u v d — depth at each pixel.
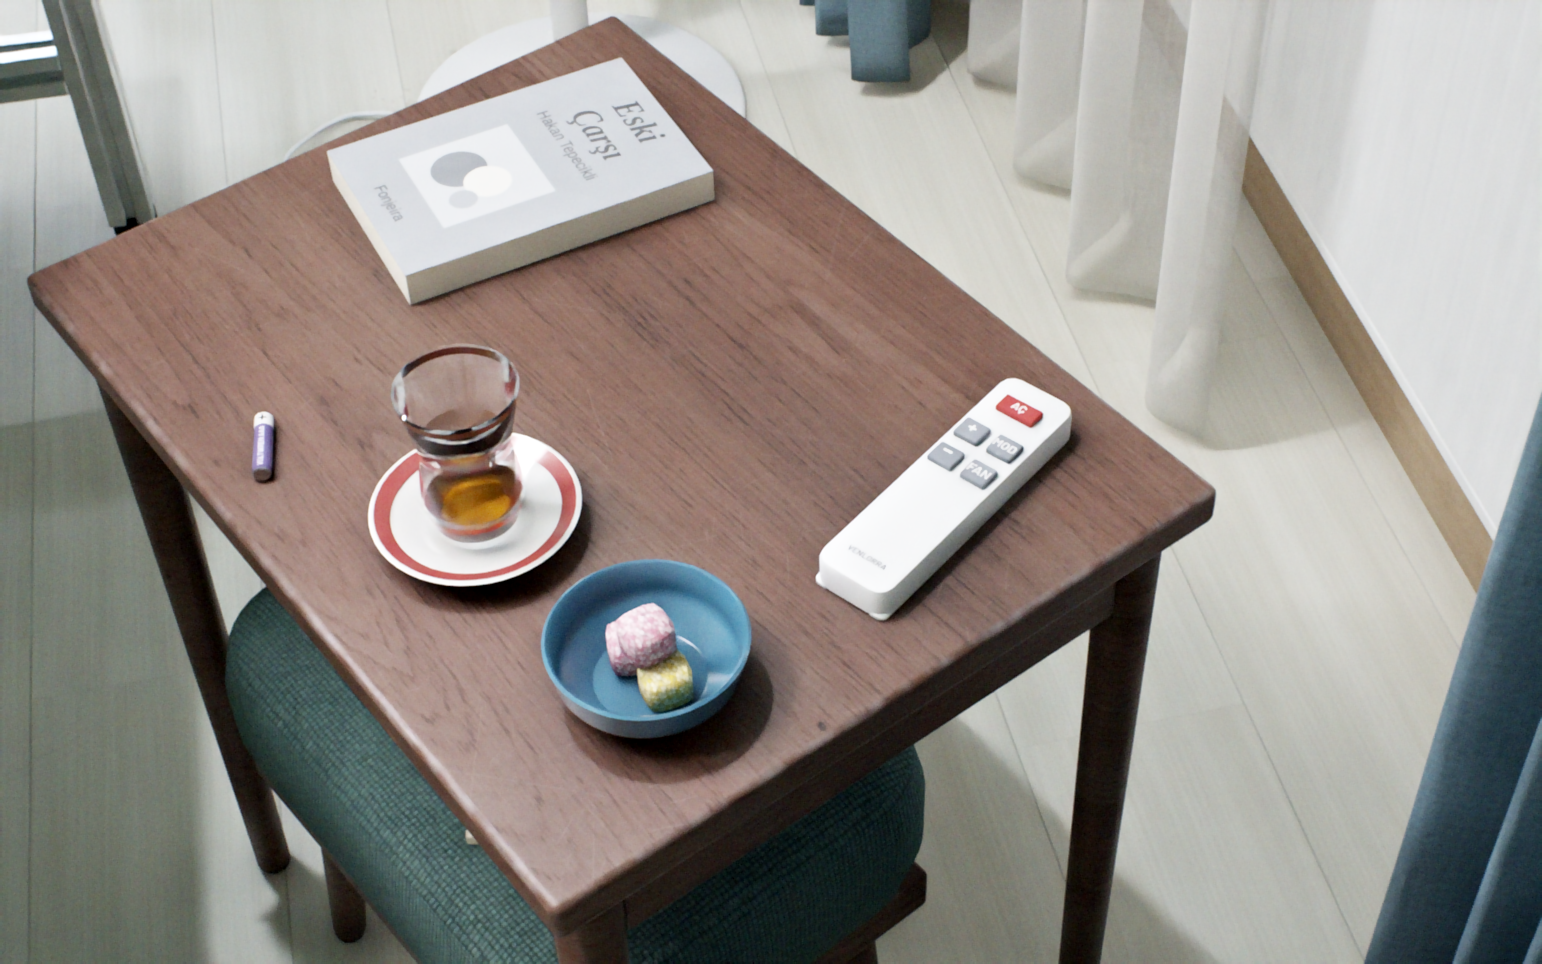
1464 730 1.126
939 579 1.141
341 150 1.355
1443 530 1.942
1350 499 1.978
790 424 1.220
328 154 1.354
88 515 1.987
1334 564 1.926
